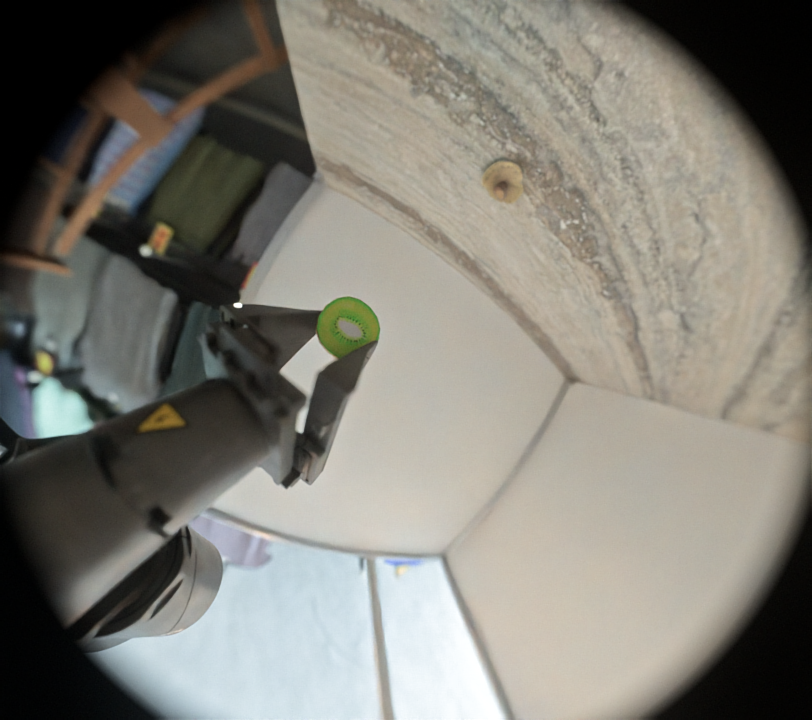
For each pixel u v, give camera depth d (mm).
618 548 261
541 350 570
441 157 178
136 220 384
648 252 127
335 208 341
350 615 746
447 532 659
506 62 60
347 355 107
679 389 237
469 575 543
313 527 495
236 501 413
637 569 204
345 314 141
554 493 488
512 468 662
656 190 78
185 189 391
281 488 442
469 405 533
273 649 419
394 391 466
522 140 116
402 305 427
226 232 560
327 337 134
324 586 857
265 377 68
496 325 502
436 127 141
